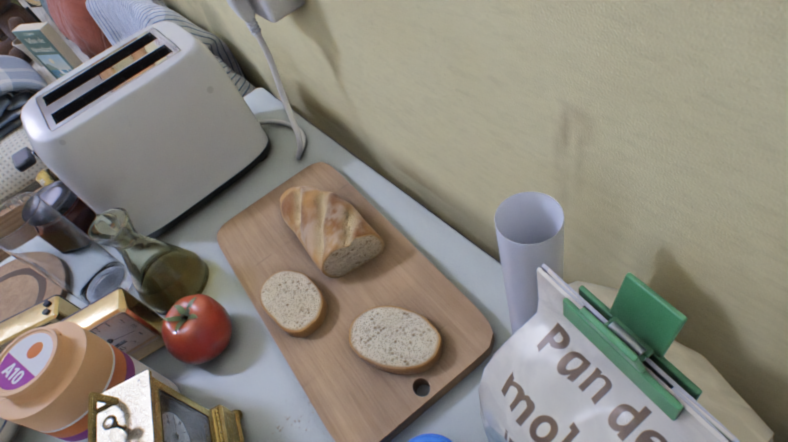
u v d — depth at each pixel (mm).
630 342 195
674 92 233
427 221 548
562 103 299
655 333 188
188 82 566
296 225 530
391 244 521
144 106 548
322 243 498
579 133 305
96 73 608
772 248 247
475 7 304
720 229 266
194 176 626
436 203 586
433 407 421
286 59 682
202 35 823
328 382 443
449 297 464
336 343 465
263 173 675
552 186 367
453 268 501
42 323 495
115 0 895
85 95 563
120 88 546
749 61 197
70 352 385
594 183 325
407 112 483
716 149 235
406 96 461
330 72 579
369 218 552
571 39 261
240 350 508
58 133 520
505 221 316
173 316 486
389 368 422
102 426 325
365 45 459
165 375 513
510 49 304
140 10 803
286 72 723
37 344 382
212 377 497
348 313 482
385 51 436
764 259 255
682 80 225
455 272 498
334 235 486
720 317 313
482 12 302
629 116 264
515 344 257
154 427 334
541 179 372
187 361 482
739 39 194
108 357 406
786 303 263
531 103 322
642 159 277
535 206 310
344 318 480
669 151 258
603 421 220
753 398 342
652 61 231
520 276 308
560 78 286
